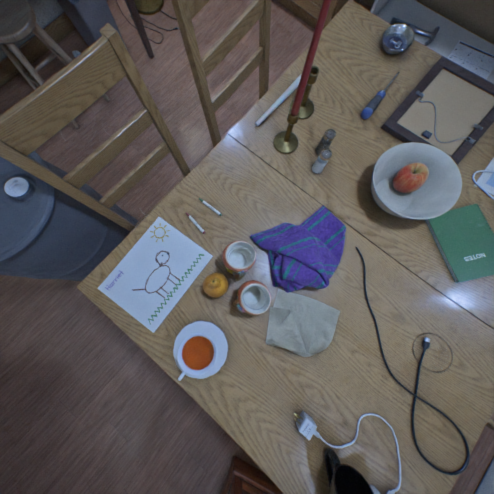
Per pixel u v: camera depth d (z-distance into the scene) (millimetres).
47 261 792
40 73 1644
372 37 773
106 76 566
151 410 1251
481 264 622
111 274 627
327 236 640
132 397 1263
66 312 1347
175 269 629
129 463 1209
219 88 1637
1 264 712
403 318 607
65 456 1218
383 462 548
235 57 1684
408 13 1544
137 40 1703
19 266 751
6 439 1235
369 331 600
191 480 1195
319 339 595
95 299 615
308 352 572
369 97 733
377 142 704
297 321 604
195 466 1205
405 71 749
